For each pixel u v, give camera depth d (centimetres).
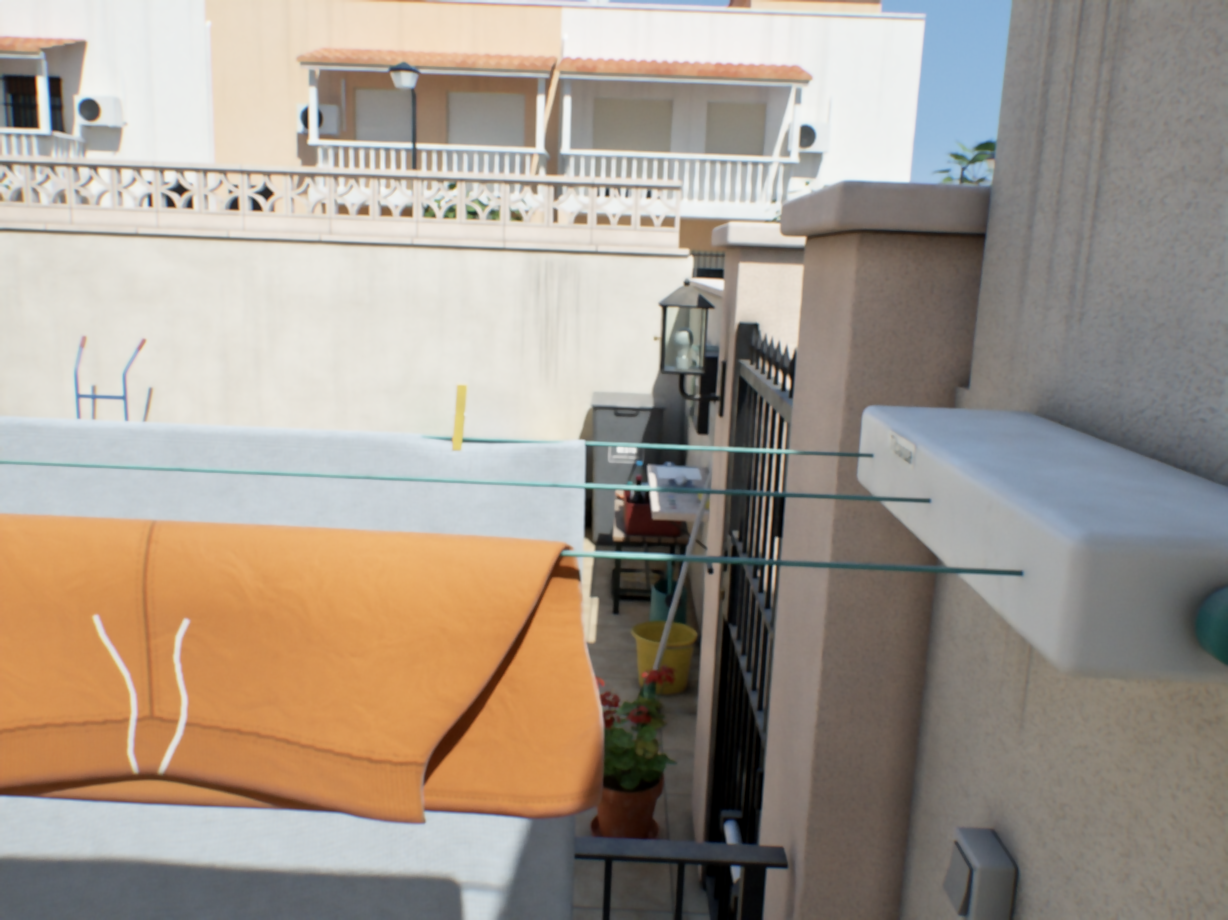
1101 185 96.2
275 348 703.9
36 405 715.7
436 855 113.2
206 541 64.5
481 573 64.0
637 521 521.8
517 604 63.9
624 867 312.4
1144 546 57.4
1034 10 114.1
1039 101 111.7
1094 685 93.4
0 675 65.4
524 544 64.7
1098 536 57.7
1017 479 72.0
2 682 65.5
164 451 105.1
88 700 65.8
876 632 142.5
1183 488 71.1
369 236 693.3
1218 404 75.9
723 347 301.1
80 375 710.7
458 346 700.8
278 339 702.6
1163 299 84.2
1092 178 98.1
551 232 689.3
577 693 68.5
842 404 136.6
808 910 151.4
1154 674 58.8
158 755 66.5
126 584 64.2
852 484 138.3
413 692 64.5
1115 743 89.1
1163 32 86.0
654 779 311.8
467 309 695.6
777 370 214.3
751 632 237.0
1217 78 77.8
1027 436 91.6
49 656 65.2
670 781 365.3
